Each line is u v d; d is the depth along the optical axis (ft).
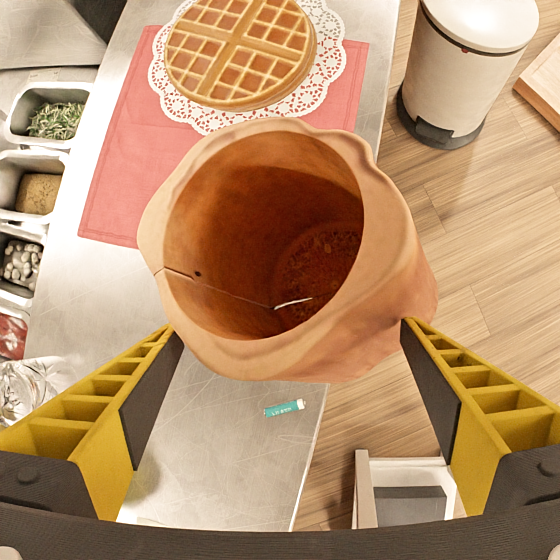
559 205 4.528
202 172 0.466
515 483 0.204
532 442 0.268
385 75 1.624
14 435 0.265
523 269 4.554
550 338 4.446
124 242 1.726
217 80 1.582
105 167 1.767
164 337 0.448
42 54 2.236
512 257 4.583
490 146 4.702
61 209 1.789
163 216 0.463
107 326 1.714
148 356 0.399
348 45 1.653
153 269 0.456
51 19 1.827
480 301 4.608
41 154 2.019
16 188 2.269
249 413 1.606
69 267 1.761
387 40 1.634
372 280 0.374
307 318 0.688
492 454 0.236
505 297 4.566
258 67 1.568
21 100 2.099
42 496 0.205
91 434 0.267
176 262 0.476
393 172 4.853
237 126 0.450
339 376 0.579
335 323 0.383
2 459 0.231
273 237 0.665
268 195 0.572
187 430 1.636
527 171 4.615
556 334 4.437
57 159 2.001
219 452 1.611
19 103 2.092
